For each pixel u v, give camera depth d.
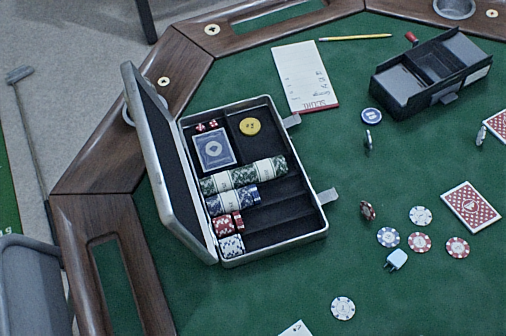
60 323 1.072
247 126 1.163
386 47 1.293
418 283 0.979
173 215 0.809
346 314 0.950
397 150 1.134
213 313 0.965
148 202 1.093
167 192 0.831
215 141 1.131
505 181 1.084
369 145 1.120
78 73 2.326
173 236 1.049
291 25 1.333
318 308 0.962
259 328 0.947
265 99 1.190
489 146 1.130
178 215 0.883
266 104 1.201
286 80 1.243
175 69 1.271
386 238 1.025
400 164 1.115
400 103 1.131
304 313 0.958
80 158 1.146
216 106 1.219
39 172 2.041
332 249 1.021
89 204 1.084
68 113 2.210
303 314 0.957
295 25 1.332
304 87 1.230
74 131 2.159
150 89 1.060
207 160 1.106
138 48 2.392
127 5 2.545
